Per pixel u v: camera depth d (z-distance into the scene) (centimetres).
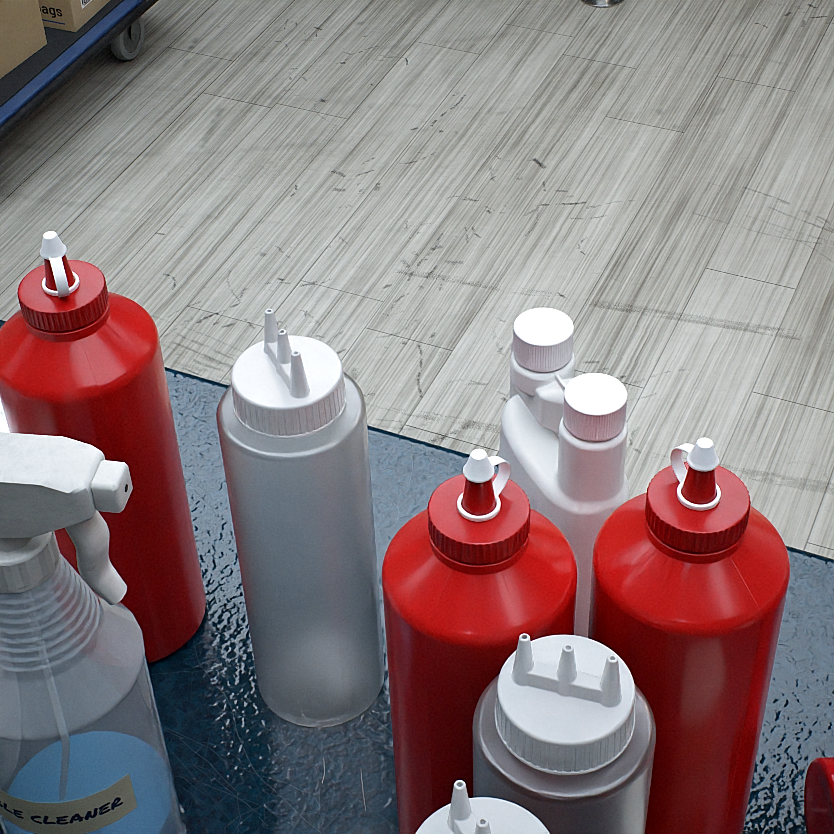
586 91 309.7
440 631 64.7
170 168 294.8
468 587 64.7
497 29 328.2
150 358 78.2
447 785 71.6
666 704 67.9
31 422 77.6
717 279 265.8
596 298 263.1
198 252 275.8
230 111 308.5
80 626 68.2
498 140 298.2
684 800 72.4
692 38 323.1
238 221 282.0
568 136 298.5
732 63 315.6
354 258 273.1
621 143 296.2
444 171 291.3
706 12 330.6
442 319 260.4
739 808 75.3
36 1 291.5
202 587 91.5
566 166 291.3
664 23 327.8
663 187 285.5
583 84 311.6
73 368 76.2
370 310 262.7
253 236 278.6
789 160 290.5
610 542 67.3
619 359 251.8
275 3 339.1
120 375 76.8
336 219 281.5
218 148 299.2
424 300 264.2
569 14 331.7
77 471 61.9
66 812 71.9
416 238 276.7
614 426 77.4
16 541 64.7
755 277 265.9
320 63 320.5
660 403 244.1
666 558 65.2
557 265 269.9
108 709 69.1
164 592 87.0
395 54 322.2
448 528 64.2
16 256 276.6
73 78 319.3
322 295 266.0
